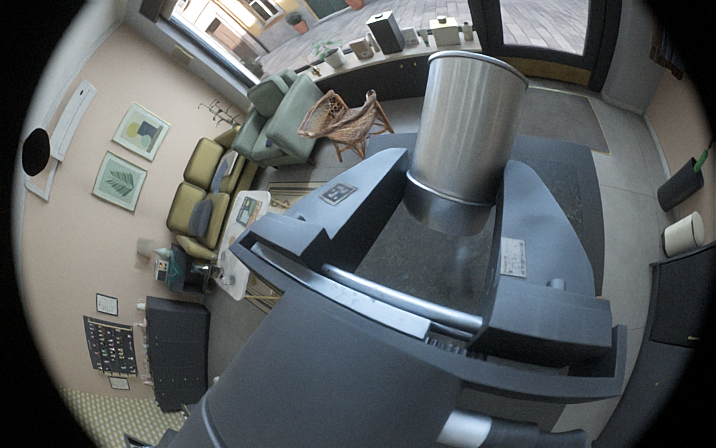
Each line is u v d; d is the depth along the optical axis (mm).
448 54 62
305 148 1540
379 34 1024
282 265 67
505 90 59
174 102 1436
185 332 1533
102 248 865
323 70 1504
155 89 1151
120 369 665
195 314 1695
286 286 58
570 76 831
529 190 64
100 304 720
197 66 1414
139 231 1320
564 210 259
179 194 1599
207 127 1932
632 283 437
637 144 513
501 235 54
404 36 1070
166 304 1471
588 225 228
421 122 91
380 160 106
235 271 1199
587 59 580
